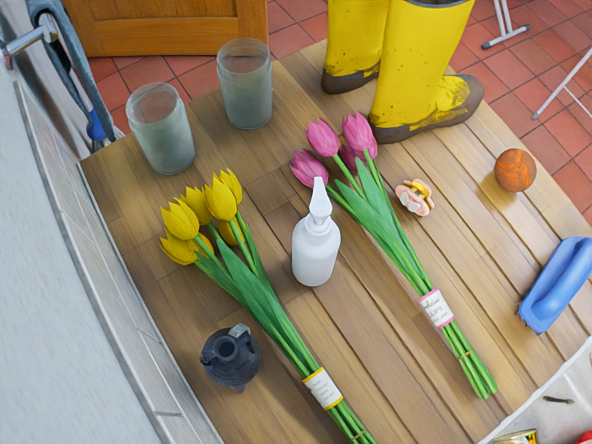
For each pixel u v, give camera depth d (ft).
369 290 1.856
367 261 1.906
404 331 1.786
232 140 2.145
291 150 2.123
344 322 1.803
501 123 2.204
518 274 1.878
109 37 5.883
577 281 1.577
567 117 5.899
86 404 0.729
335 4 1.744
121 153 2.121
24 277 0.775
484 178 2.070
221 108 2.223
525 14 6.811
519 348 1.746
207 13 5.520
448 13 1.364
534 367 1.710
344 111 2.215
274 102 2.236
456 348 1.681
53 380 0.652
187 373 1.717
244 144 2.136
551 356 1.725
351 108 2.223
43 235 1.050
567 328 1.772
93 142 3.465
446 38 1.485
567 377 2.471
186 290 1.854
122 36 5.870
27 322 0.679
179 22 5.632
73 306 0.997
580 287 1.730
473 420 1.633
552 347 1.759
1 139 1.041
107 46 6.052
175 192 2.035
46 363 0.664
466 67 6.219
